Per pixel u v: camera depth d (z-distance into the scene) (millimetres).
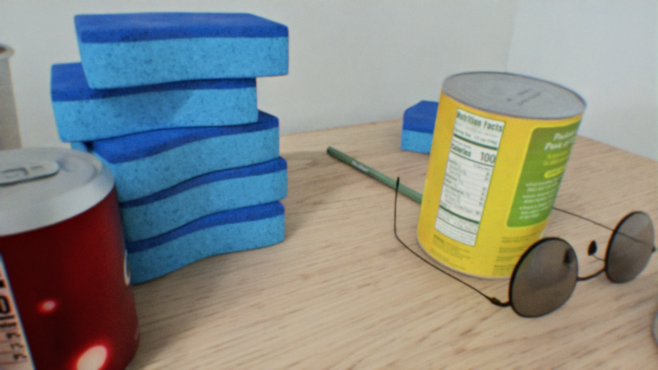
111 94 234
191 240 279
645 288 282
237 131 273
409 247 312
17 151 199
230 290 265
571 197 390
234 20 261
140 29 223
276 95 496
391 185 390
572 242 326
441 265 295
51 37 380
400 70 563
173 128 260
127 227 250
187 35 237
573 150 492
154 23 238
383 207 361
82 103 228
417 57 568
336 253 302
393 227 335
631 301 270
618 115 531
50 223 158
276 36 252
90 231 171
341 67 522
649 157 511
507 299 267
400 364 221
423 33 559
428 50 572
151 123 252
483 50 616
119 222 192
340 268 288
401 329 242
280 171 296
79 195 167
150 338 229
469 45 601
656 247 324
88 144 246
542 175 251
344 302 259
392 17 529
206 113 260
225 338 231
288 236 318
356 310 254
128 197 238
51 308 168
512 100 254
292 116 515
